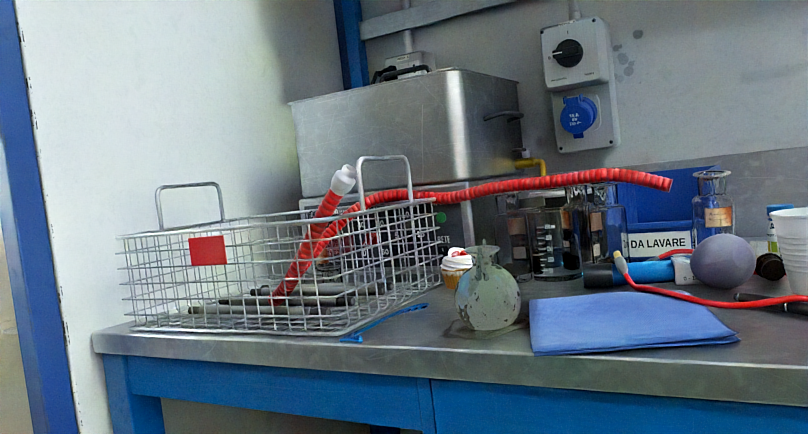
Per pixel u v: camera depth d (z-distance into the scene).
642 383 0.476
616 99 1.107
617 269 0.734
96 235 0.877
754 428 0.451
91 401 0.855
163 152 0.984
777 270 0.677
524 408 0.542
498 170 0.989
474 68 1.248
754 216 1.005
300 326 0.705
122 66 0.931
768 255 0.687
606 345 0.497
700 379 0.455
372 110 0.954
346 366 0.624
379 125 0.950
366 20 1.302
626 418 0.498
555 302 0.636
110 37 0.917
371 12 1.356
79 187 0.861
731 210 0.714
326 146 1.007
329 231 0.911
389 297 0.820
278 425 1.165
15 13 0.806
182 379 0.782
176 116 1.011
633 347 0.492
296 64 1.282
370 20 1.297
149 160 0.961
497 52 1.219
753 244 0.929
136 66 0.952
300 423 1.218
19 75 0.799
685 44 1.048
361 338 0.623
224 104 1.103
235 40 1.137
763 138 1.005
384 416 0.626
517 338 0.570
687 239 0.830
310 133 1.021
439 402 0.587
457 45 1.261
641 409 0.491
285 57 1.254
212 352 0.725
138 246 0.934
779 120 0.991
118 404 0.850
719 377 0.448
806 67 0.965
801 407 0.435
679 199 1.045
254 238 1.144
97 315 0.871
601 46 1.040
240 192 1.122
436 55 1.287
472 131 0.912
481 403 0.564
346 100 0.976
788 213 0.644
